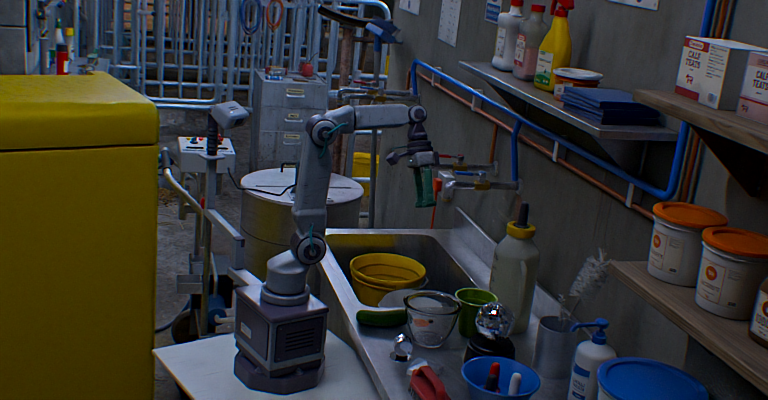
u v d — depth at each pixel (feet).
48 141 8.625
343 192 11.715
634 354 6.763
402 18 12.854
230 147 11.778
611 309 7.102
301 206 6.859
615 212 7.071
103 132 8.898
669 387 5.769
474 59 10.087
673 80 6.336
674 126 6.314
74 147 8.875
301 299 6.997
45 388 9.340
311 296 7.193
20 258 8.802
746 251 4.887
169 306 14.222
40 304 9.049
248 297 7.052
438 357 7.302
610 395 5.633
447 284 9.716
